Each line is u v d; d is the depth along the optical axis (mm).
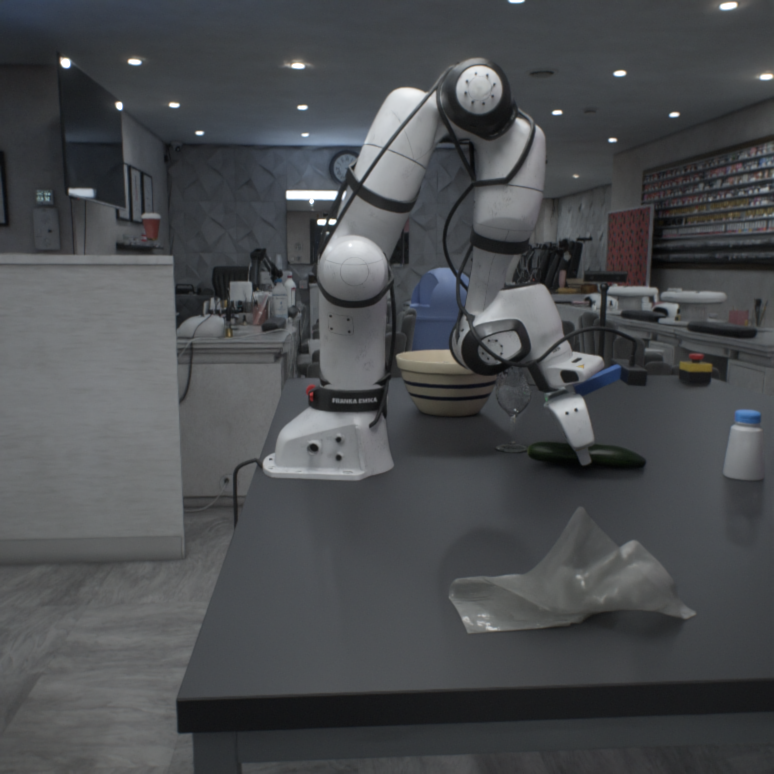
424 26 3957
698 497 1154
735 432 1251
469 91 1131
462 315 1382
